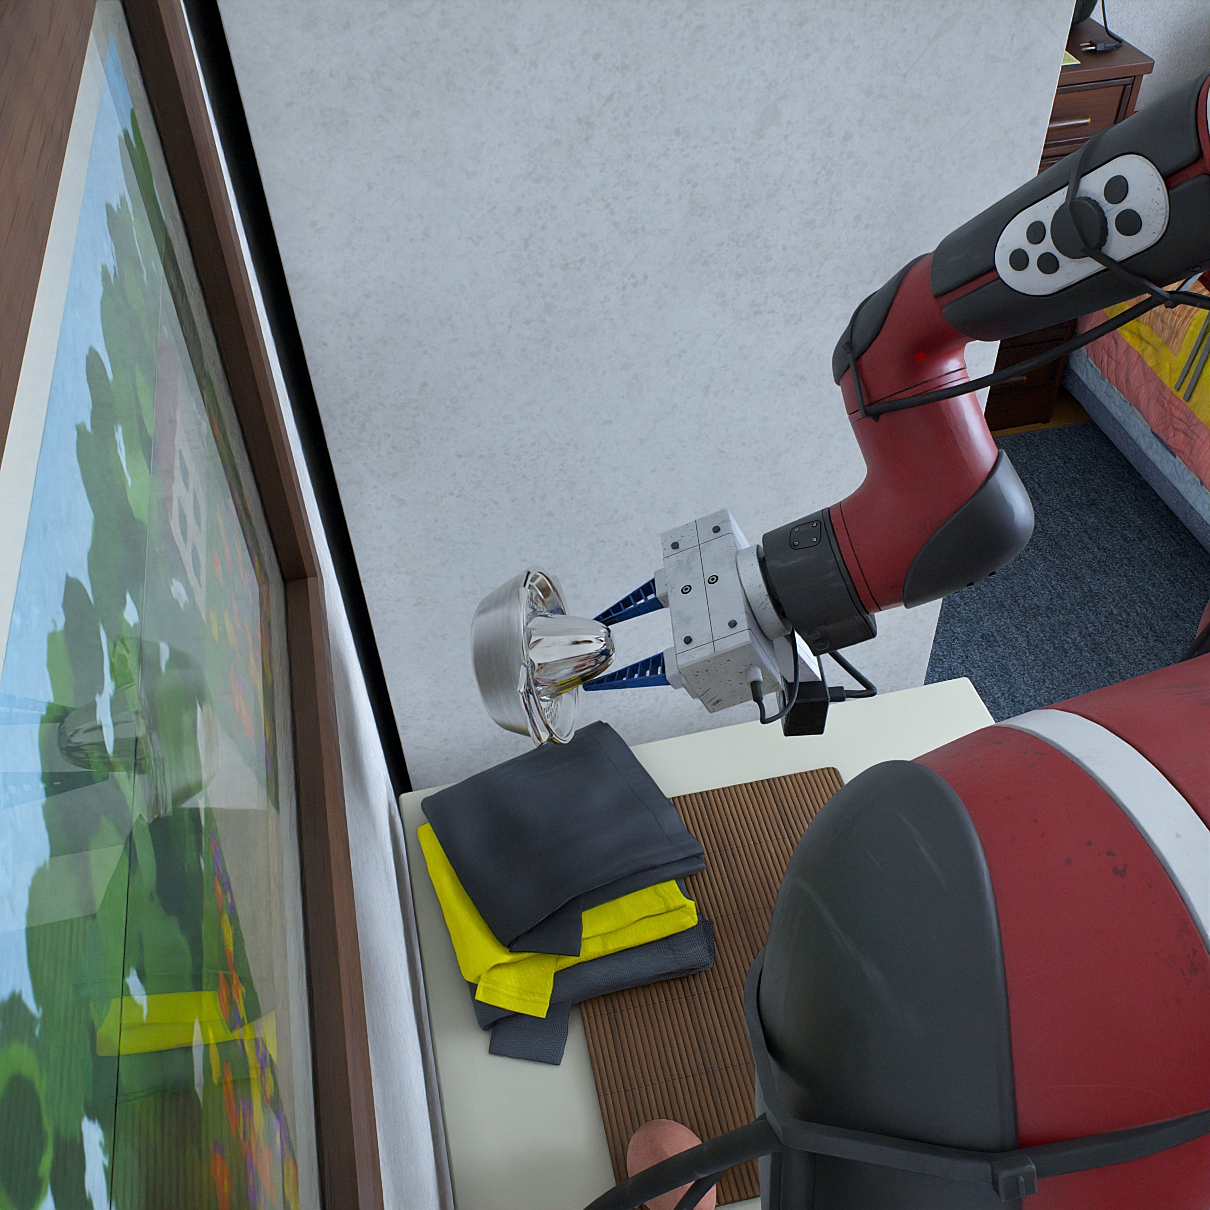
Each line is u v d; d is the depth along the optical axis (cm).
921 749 119.5
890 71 85.3
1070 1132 21.6
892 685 134.7
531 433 99.6
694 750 120.3
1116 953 21.9
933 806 23.8
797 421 105.3
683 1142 87.1
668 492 107.5
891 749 119.6
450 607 110.9
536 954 102.3
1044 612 236.3
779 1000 25.4
